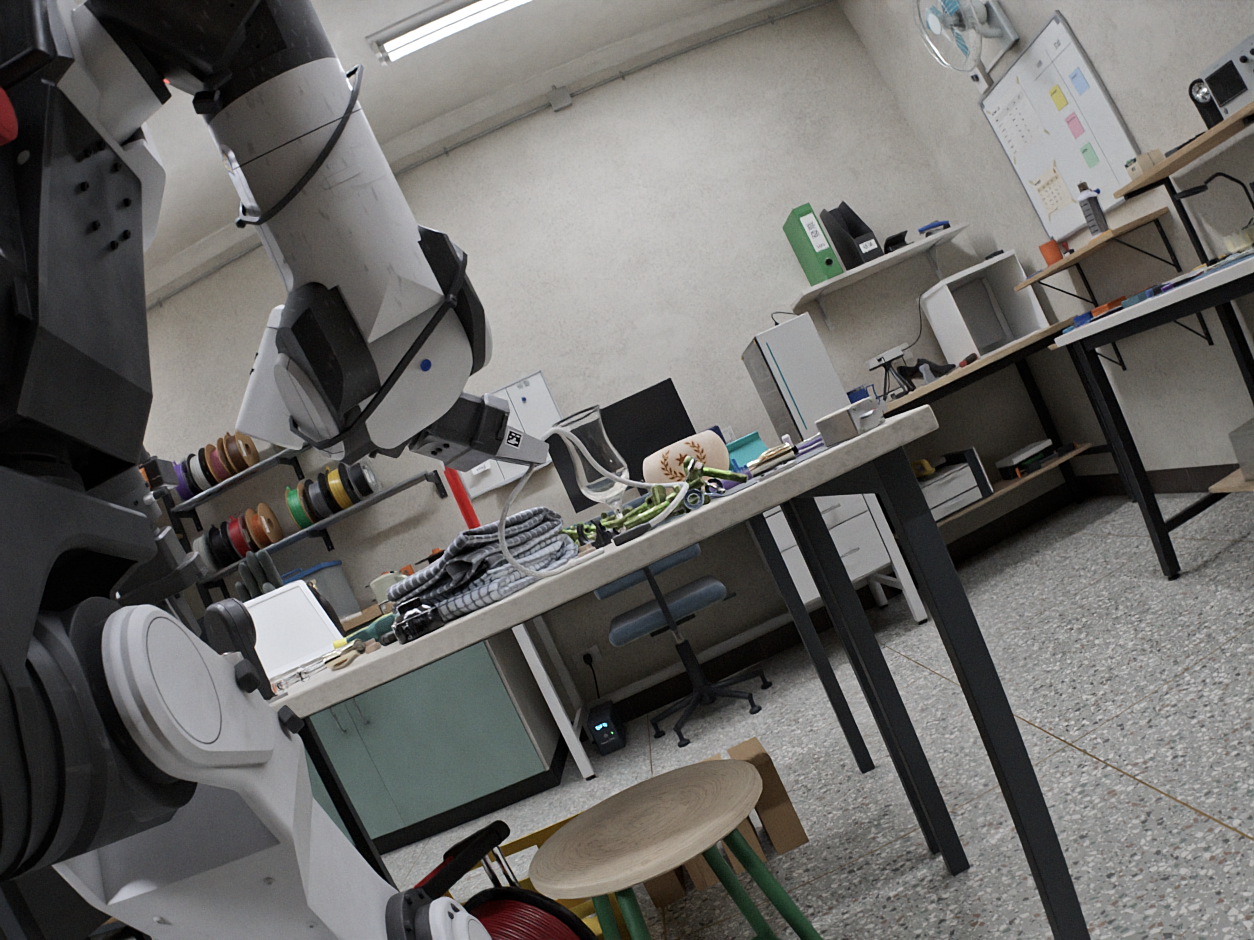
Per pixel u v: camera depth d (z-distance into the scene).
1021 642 2.424
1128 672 1.841
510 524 0.967
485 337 0.584
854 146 3.848
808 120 3.849
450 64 3.365
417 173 3.812
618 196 3.821
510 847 1.994
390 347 0.543
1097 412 3.249
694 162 3.832
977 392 3.815
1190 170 2.220
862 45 3.869
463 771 3.139
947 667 2.543
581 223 3.814
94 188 0.415
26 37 0.368
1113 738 1.587
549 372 3.788
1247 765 1.211
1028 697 2.020
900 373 3.592
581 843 1.063
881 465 0.883
